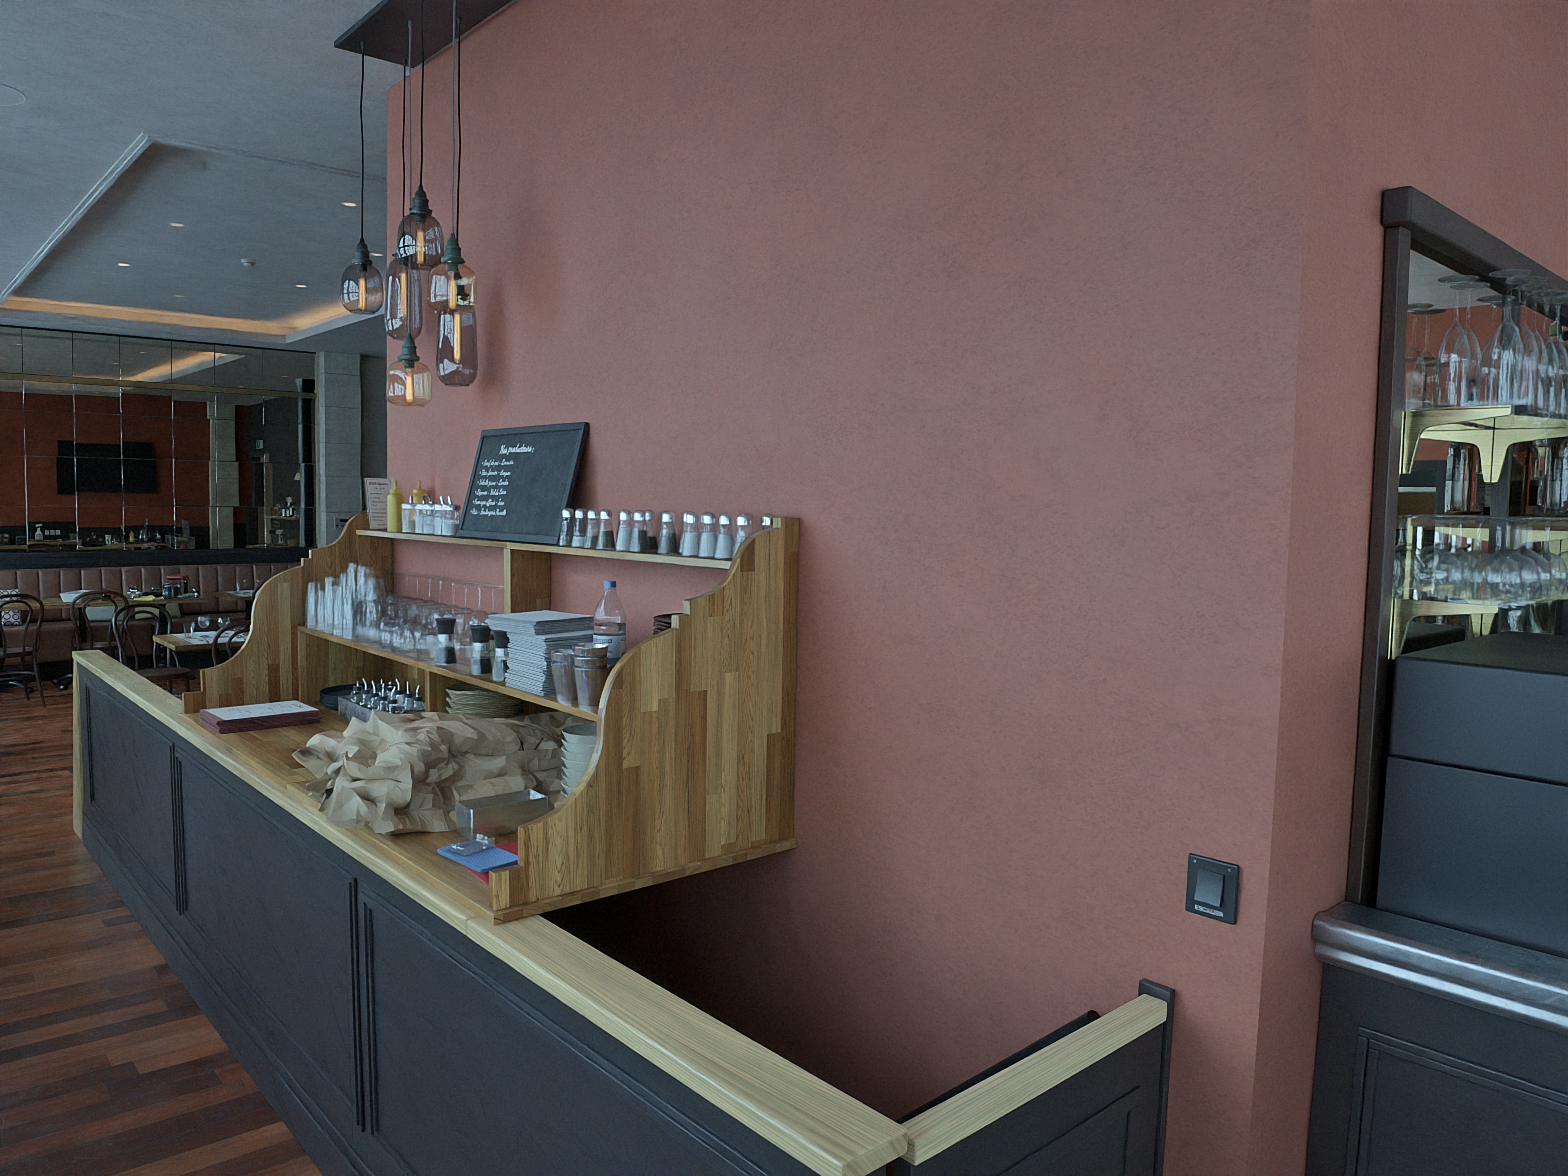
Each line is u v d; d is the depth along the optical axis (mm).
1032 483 2007
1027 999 2060
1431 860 1820
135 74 3924
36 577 10206
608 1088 1729
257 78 3977
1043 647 2004
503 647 2857
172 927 3978
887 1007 2335
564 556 3249
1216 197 1720
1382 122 1798
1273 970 1745
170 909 4023
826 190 2371
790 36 2435
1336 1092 1865
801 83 2415
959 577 2143
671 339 2811
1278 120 1640
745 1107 1446
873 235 2274
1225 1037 1766
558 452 3190
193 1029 3551
